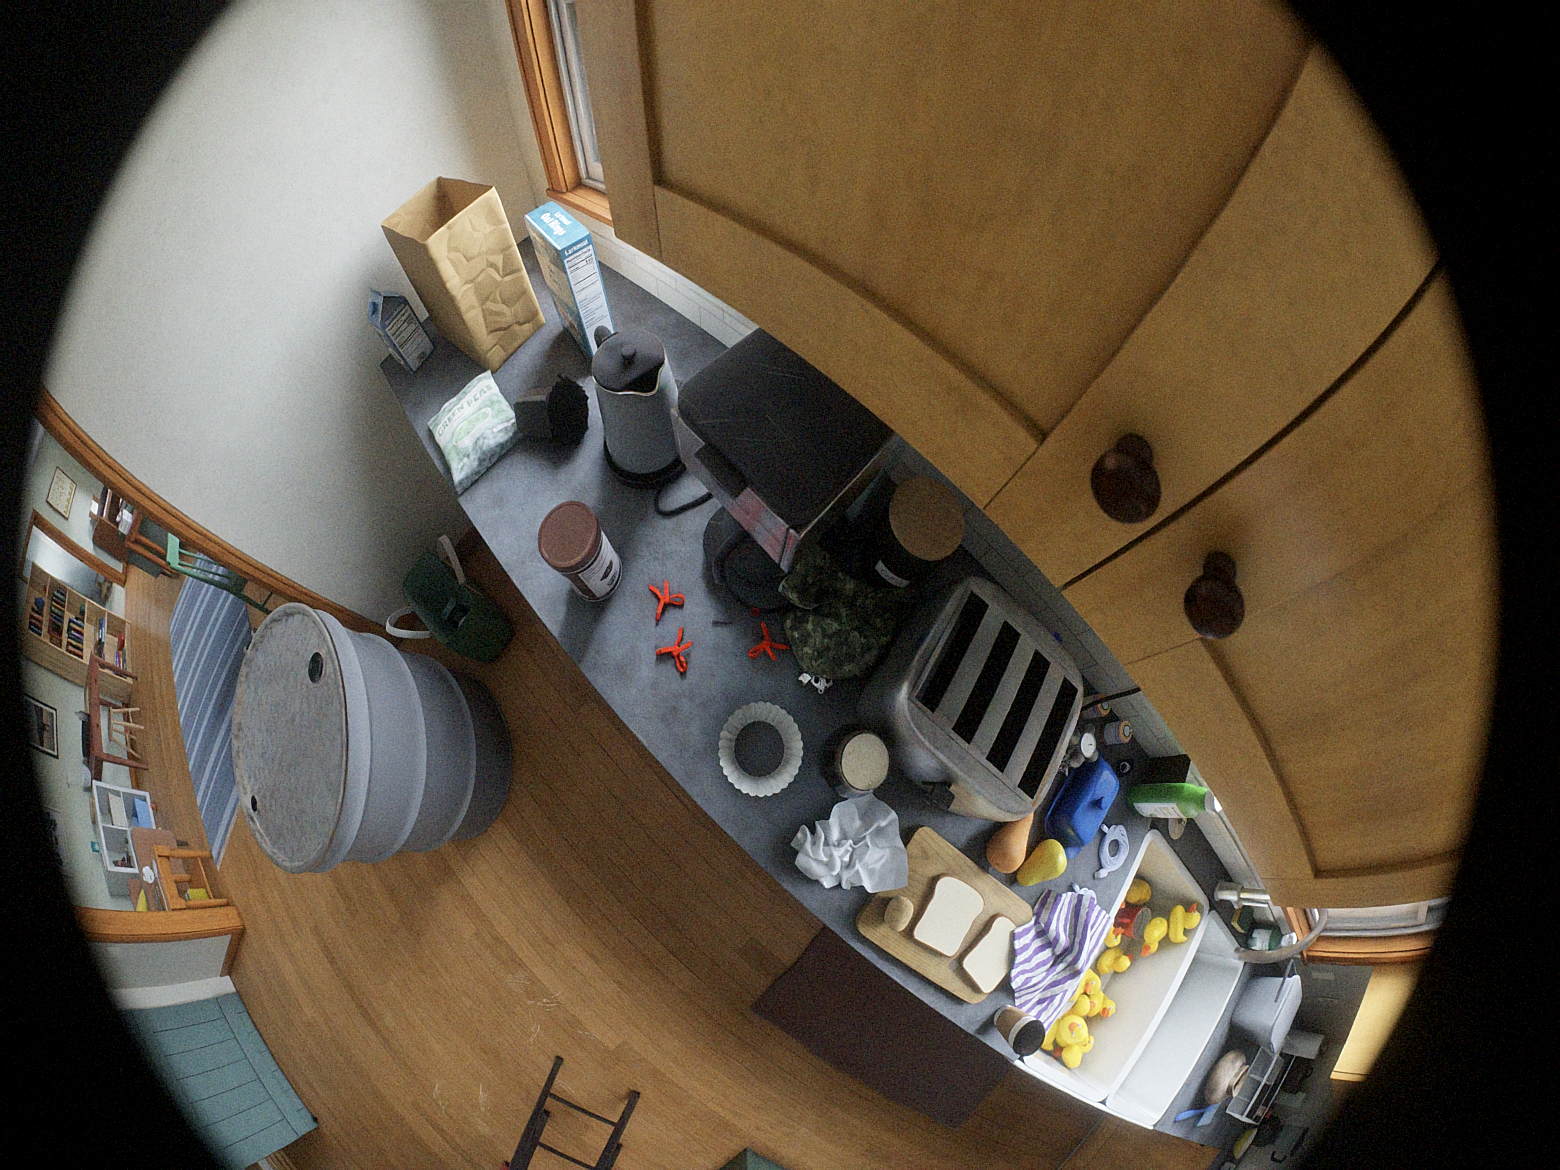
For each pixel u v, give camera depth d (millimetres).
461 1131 905
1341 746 94
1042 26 64
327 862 630
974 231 152
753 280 267
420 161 618
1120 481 142
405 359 830
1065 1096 1056
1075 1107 1020
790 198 206
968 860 620
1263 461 98
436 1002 1136
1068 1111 1018
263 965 924
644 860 1416
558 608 729
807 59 131
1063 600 667
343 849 655
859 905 614
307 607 742
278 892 1118
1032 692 546
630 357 594
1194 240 80
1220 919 559
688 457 498
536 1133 891
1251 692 156
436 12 332
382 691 862
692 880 1406
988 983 543
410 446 1162
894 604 735
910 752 544
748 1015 1259
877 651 689
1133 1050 483
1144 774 677
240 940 918
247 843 1149
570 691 1573
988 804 496
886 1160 1020
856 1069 1181
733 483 411
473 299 711
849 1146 1057
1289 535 98
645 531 776
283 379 638
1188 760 571
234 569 699
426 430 829
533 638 1621
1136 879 767
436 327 891
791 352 450
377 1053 964
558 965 1268
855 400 437
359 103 372
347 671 750
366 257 671
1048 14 58
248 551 738
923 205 160
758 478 405
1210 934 598
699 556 767
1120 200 95
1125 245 105
